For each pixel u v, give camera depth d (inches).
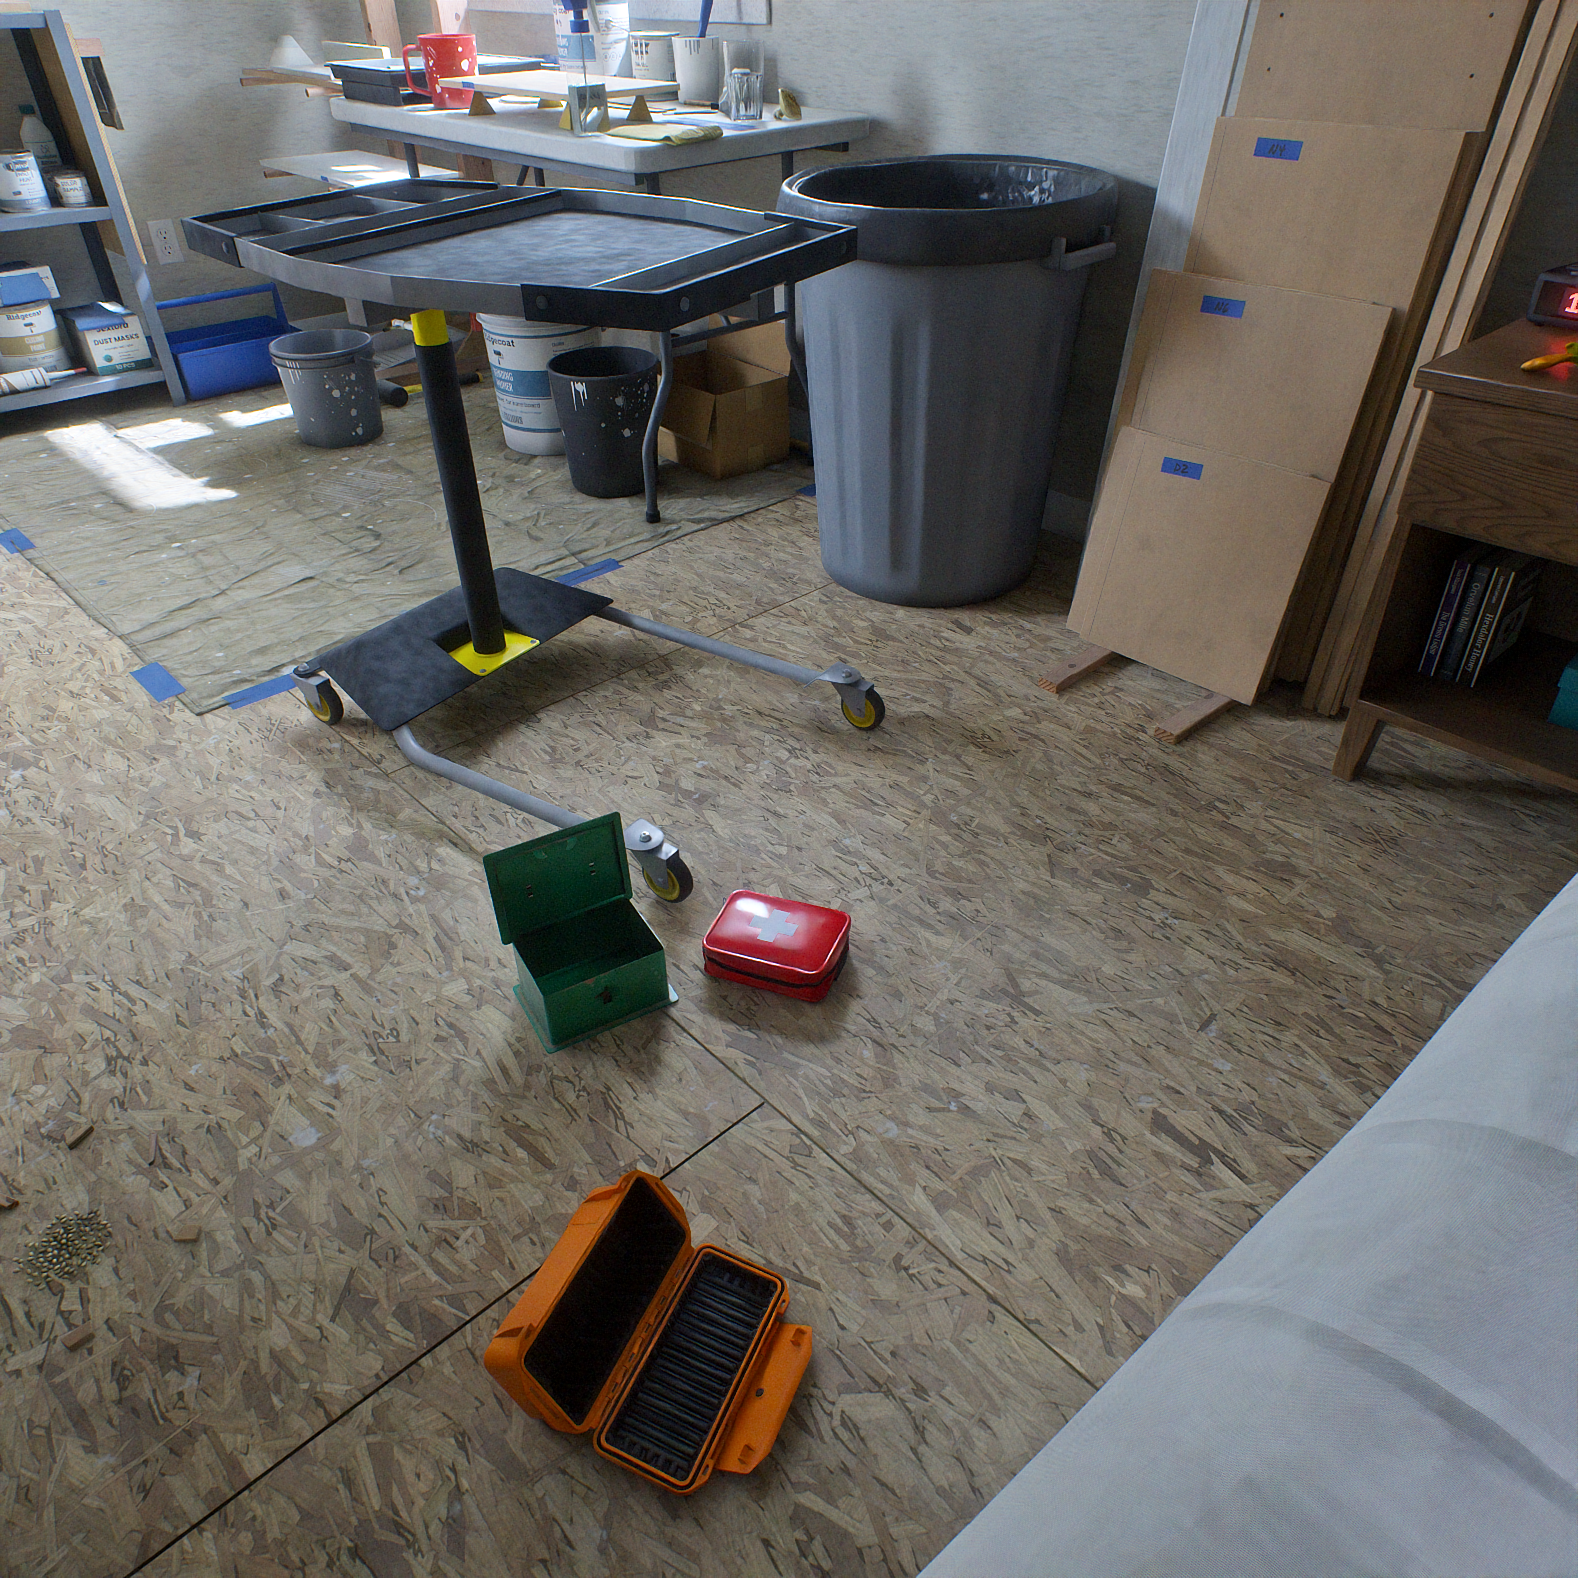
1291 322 70.04
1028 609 89.06
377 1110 51.70
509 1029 55.37
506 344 112.18
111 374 128.84
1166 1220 46.49
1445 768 71.00
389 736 76.41
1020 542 89.18
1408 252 65.64
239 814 69.78
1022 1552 13.28
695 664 83.30
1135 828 66.85
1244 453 73.90
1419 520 60.22
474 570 73.38
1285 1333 14.69
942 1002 56.17
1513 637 68.85
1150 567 78.65
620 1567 37.10
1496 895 61.67
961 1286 44.37
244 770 73.55
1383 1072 52.31
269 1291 44.92
